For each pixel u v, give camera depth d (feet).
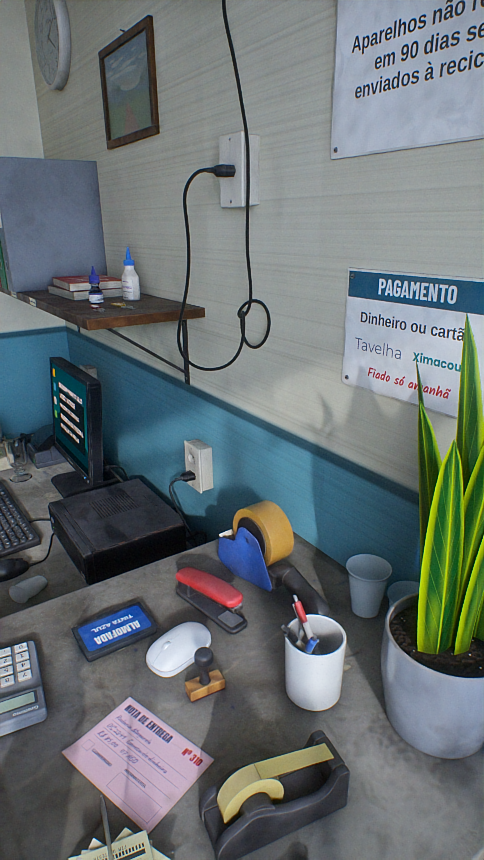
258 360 3.501
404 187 2.306
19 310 6.659
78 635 2.630
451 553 1.808
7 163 4.638
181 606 2.890
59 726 2.202
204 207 3.652
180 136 3.715
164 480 5.295
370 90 2.329
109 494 4.875
